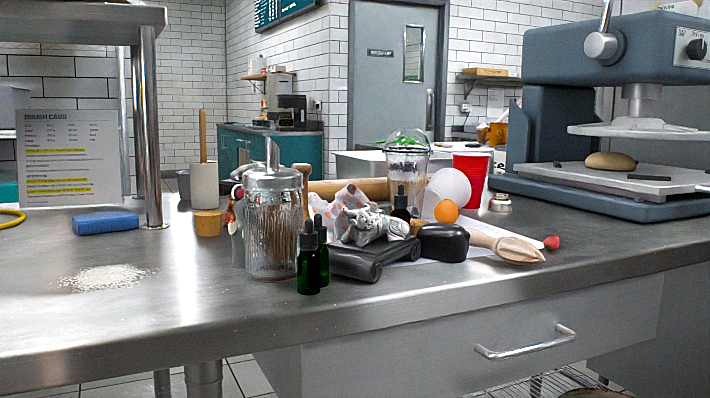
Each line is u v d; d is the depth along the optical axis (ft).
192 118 25.709
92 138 3.706
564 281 2.517
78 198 3.658
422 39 15.717
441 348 2.293
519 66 17.146
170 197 4.133
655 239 3.034
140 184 4.036
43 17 2.633
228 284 2.163
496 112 16.995
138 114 3.941
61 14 2.665
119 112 8.572
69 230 3.005
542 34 4.516
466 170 3.796
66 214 3.434
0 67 7.861
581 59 4.159
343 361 2.079
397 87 15.546
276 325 1.880
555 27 4.393
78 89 8.408
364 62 14.940
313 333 1.953
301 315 1.918
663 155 5.354
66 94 8.341
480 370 2.423
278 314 1.883
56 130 3.619
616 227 3.338
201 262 2.455
